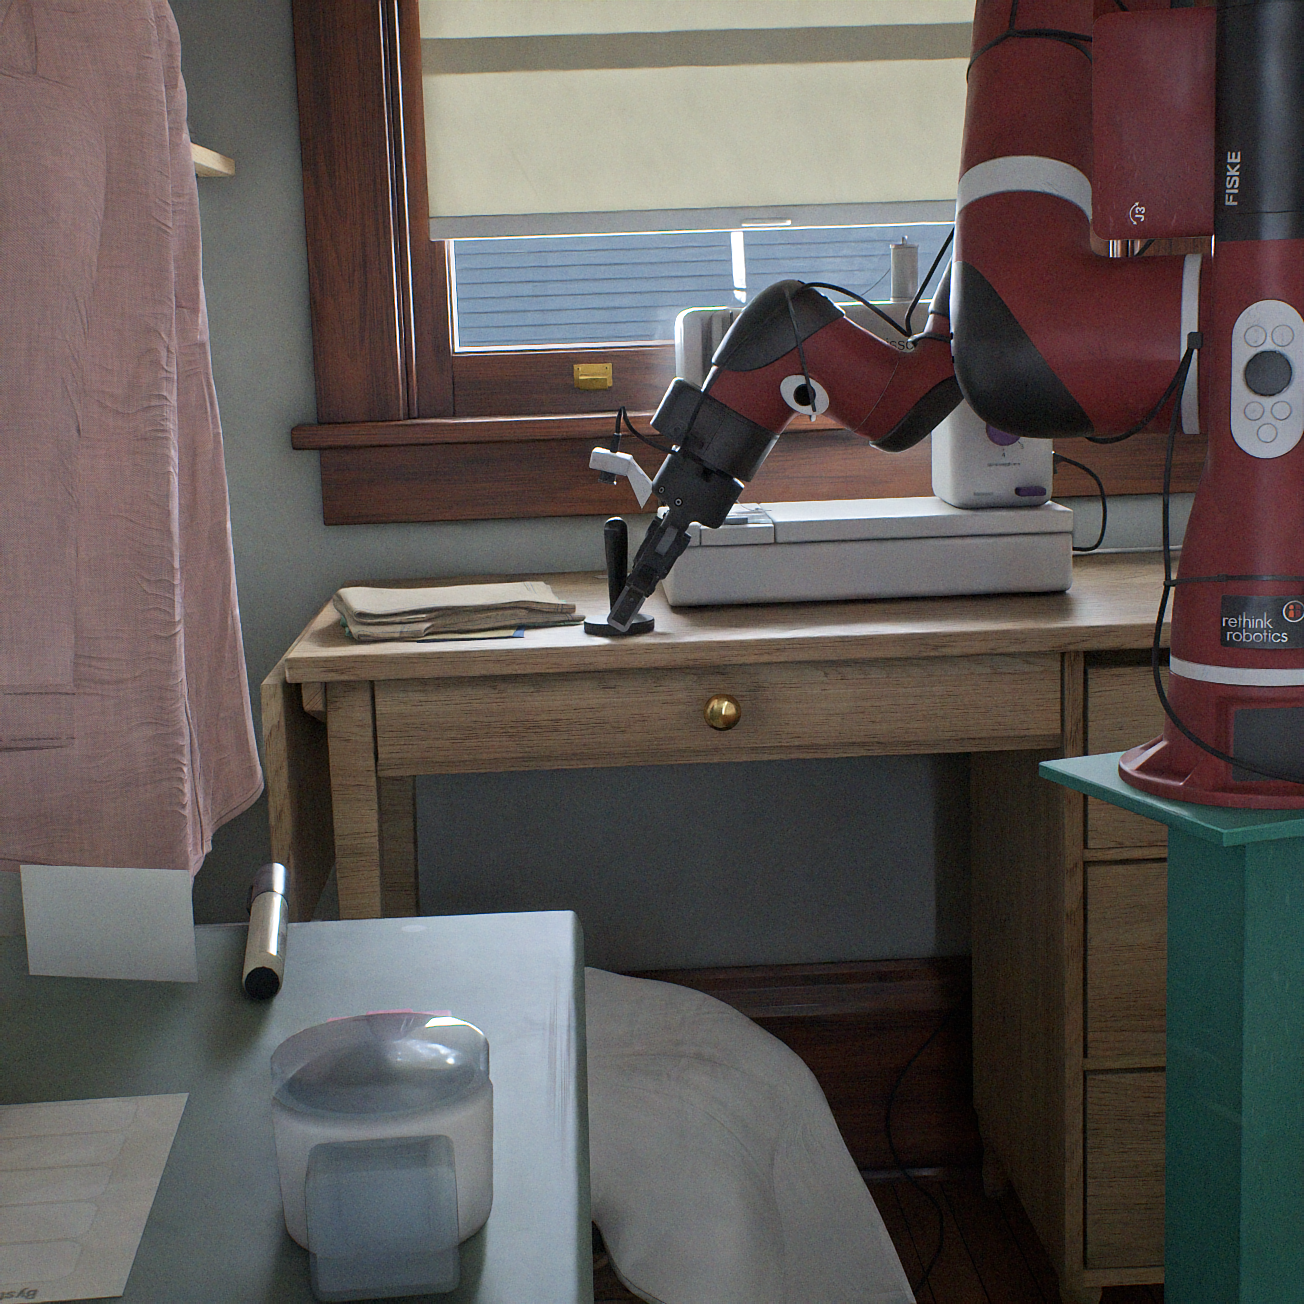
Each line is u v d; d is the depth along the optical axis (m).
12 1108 0.716
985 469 2.094
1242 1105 1.558
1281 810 1.476
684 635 1.926
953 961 2.522
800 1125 1.665
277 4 2.313
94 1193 0.645
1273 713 1.496
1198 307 1.559
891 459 2.407
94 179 0.911
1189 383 1.564
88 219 0.912
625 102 2.356
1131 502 2.445
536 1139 0.675
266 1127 0.693
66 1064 0.757
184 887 0.836
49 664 0.934
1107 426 1.615
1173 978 1.627
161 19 1.210
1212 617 1.515
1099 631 1.907
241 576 2.417
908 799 2.494
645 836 2.488
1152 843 1.972
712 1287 1.501
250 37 2.317
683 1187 1.563
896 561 2.071
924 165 2.381
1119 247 2.399
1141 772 1.560
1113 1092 2.012
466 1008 0.802
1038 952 2.104
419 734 1.928
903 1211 2.465
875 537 2.066
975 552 2.072
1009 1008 2.263
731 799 2.485
